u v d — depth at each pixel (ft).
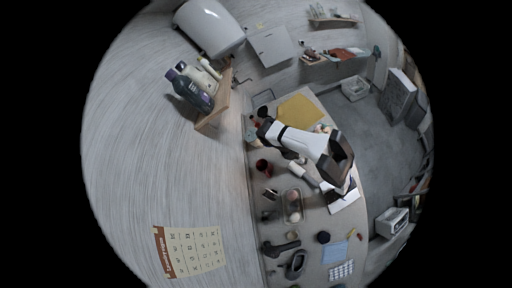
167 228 0.625
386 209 1.641
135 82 0.599
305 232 1.474
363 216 1.007
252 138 2.439
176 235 0.665
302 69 4.379
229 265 0.923
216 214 1.328
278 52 3.241
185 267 0.451
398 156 1.994
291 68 4.347
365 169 3.138
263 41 2.809
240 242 1.398
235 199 1.845
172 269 0.306
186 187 1.110
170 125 1.158
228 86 1.557
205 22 1.255
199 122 1.522
